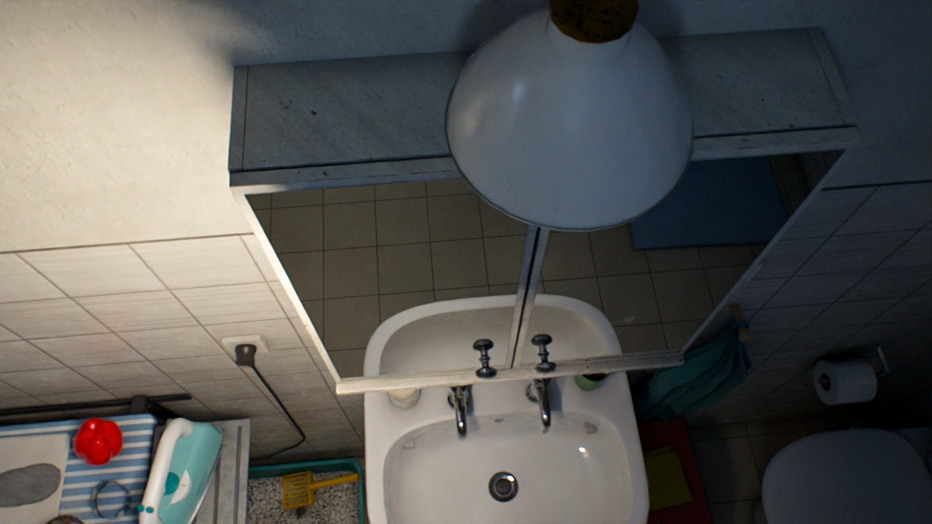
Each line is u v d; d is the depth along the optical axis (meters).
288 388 1.589
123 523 1.386
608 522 1.507
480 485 1.583
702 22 0.687
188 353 1.341
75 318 1.155
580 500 1.565
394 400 1.466
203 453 1.388
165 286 1.081
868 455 1.861
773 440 2.336
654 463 2.075
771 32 0.702
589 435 1.591
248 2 0.616
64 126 0.739
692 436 2.341
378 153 0.637
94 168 0.808
